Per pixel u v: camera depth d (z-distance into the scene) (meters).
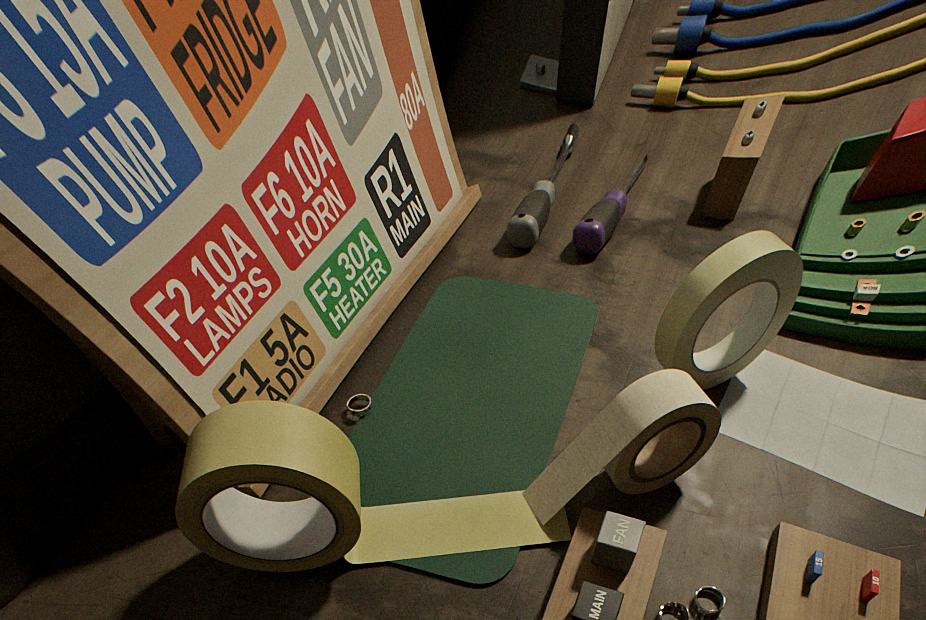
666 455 0.401
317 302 0.431
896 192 0.560
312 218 0.415
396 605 0.369
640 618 0.344
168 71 0.343
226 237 0.360
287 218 0.397
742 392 0.458
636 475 0.385
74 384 0.379
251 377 0.391
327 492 0.310
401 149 0.491
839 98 0.634
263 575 0.379
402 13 0.491
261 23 0.389
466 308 0.501
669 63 0.672
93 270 0.305
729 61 0.680
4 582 0.363
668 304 0.388
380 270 0.487
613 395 0.454
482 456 0.422
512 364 0.466
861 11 0.672
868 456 0.428
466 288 0.515
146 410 0.394
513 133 0.655
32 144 0.297
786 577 0.362
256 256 0.378
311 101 0.413
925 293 0.497
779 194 0.589
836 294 0.508
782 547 0.372
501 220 0.577
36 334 0.359
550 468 0.389
